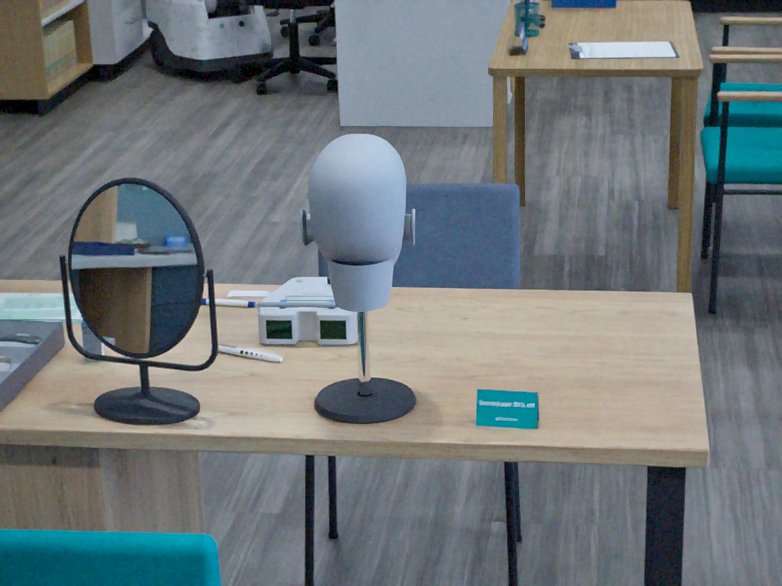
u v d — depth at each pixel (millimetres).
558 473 3989
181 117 7445
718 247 4892
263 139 7039
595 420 2447
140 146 6985
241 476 4018
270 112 7488
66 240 5802
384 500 3880
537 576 3530
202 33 8044
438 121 7157
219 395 2571
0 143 7096
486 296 2956
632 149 6735
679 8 5617
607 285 5223
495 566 3575
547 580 3513
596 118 7230
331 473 3632
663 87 7750
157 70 8392
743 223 5782
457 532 3724
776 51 5272
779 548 3615
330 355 2714
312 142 6971
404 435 2416
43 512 2578
